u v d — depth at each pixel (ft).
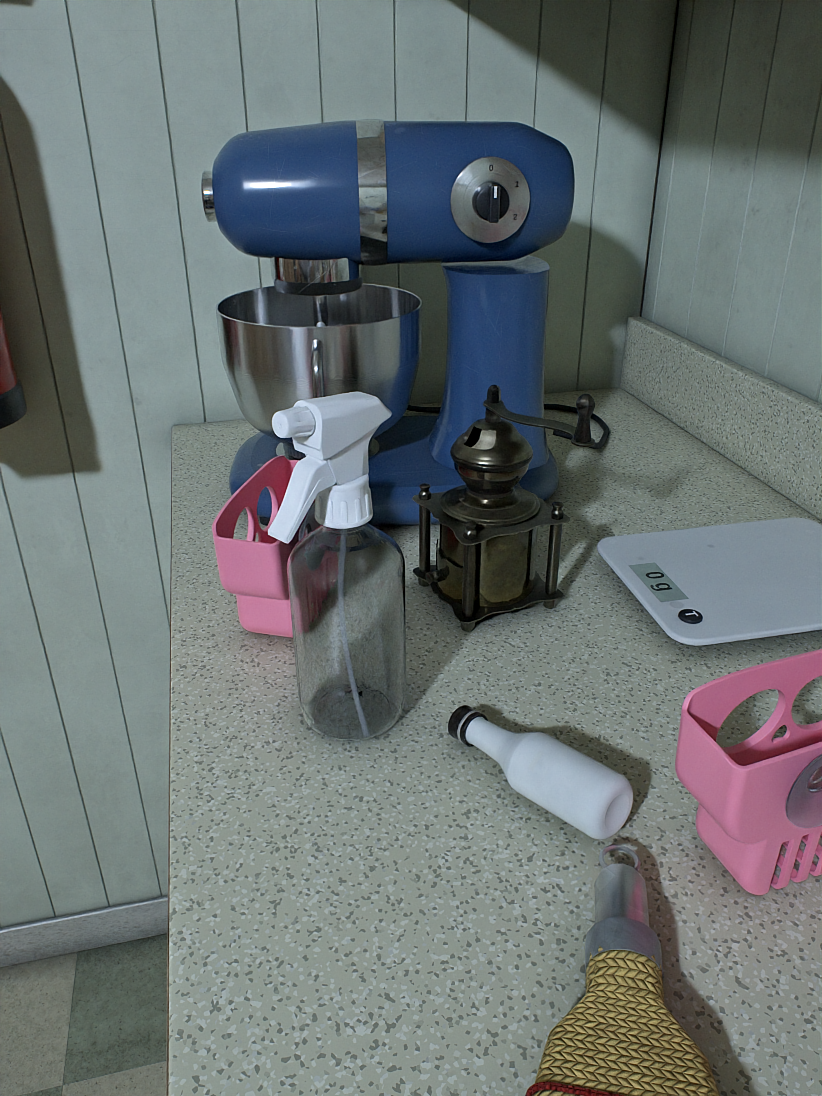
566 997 1.309
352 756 1.784
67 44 2.886
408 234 2.494
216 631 2.198
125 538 3.744
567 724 1.871
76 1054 4.255
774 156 2.855
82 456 3.534
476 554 2.150
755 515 2.785
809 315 2.781
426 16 3.105
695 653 2.105
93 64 2.928
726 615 2.148
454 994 1.314
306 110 3.151
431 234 2.500
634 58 3.343
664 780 1.719
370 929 1.416
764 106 2.880
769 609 2.172
